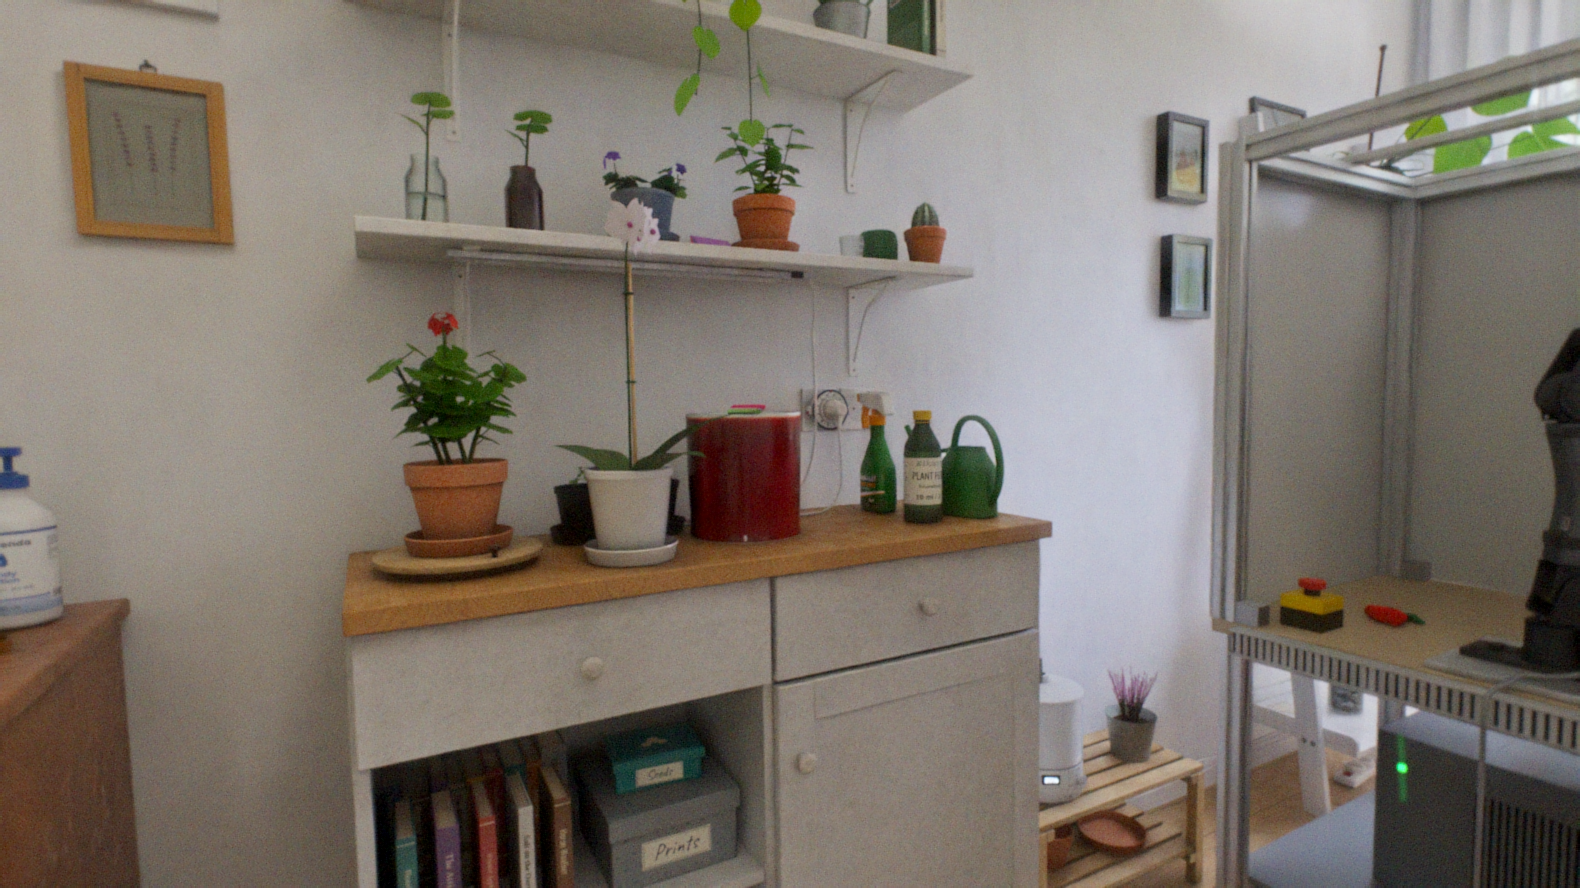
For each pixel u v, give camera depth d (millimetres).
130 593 1036
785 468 1188
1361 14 2365
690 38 1246
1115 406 1934
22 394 975
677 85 1357
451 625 901
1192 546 2109
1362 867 1425
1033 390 1798
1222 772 1400
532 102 1244
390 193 1156
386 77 1146
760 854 1160
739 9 1158
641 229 947
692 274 1259
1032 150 1758
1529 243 1473
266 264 1088
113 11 997
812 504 1531
